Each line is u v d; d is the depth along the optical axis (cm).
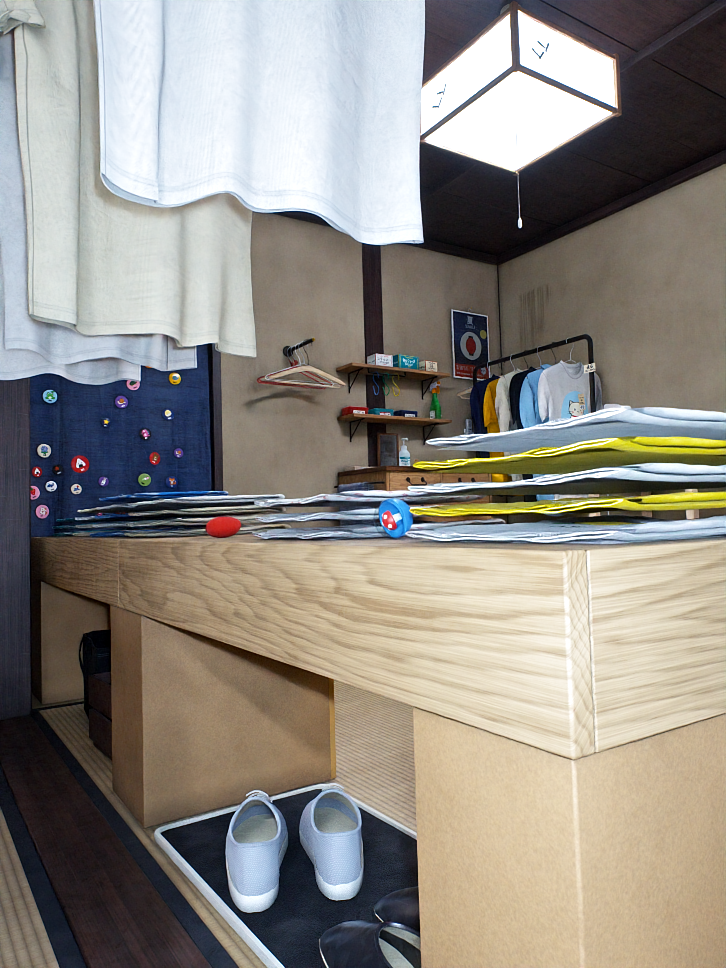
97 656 179.8
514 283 439.1
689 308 341.6
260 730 135.9
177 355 158.6
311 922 90.7
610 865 45.9
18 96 106.6
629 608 47.7
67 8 110.1
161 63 76.0
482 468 67.0
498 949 50.2
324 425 375.3
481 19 234.6
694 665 51.3
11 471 200.3
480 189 356.9
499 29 204.4
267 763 136.3
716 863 52.1
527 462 61.1
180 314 119.8
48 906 98.6
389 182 90.5
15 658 198.1
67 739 177.0
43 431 299.8
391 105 91.0
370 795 135.2
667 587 50.1
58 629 216.0
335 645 67.9
